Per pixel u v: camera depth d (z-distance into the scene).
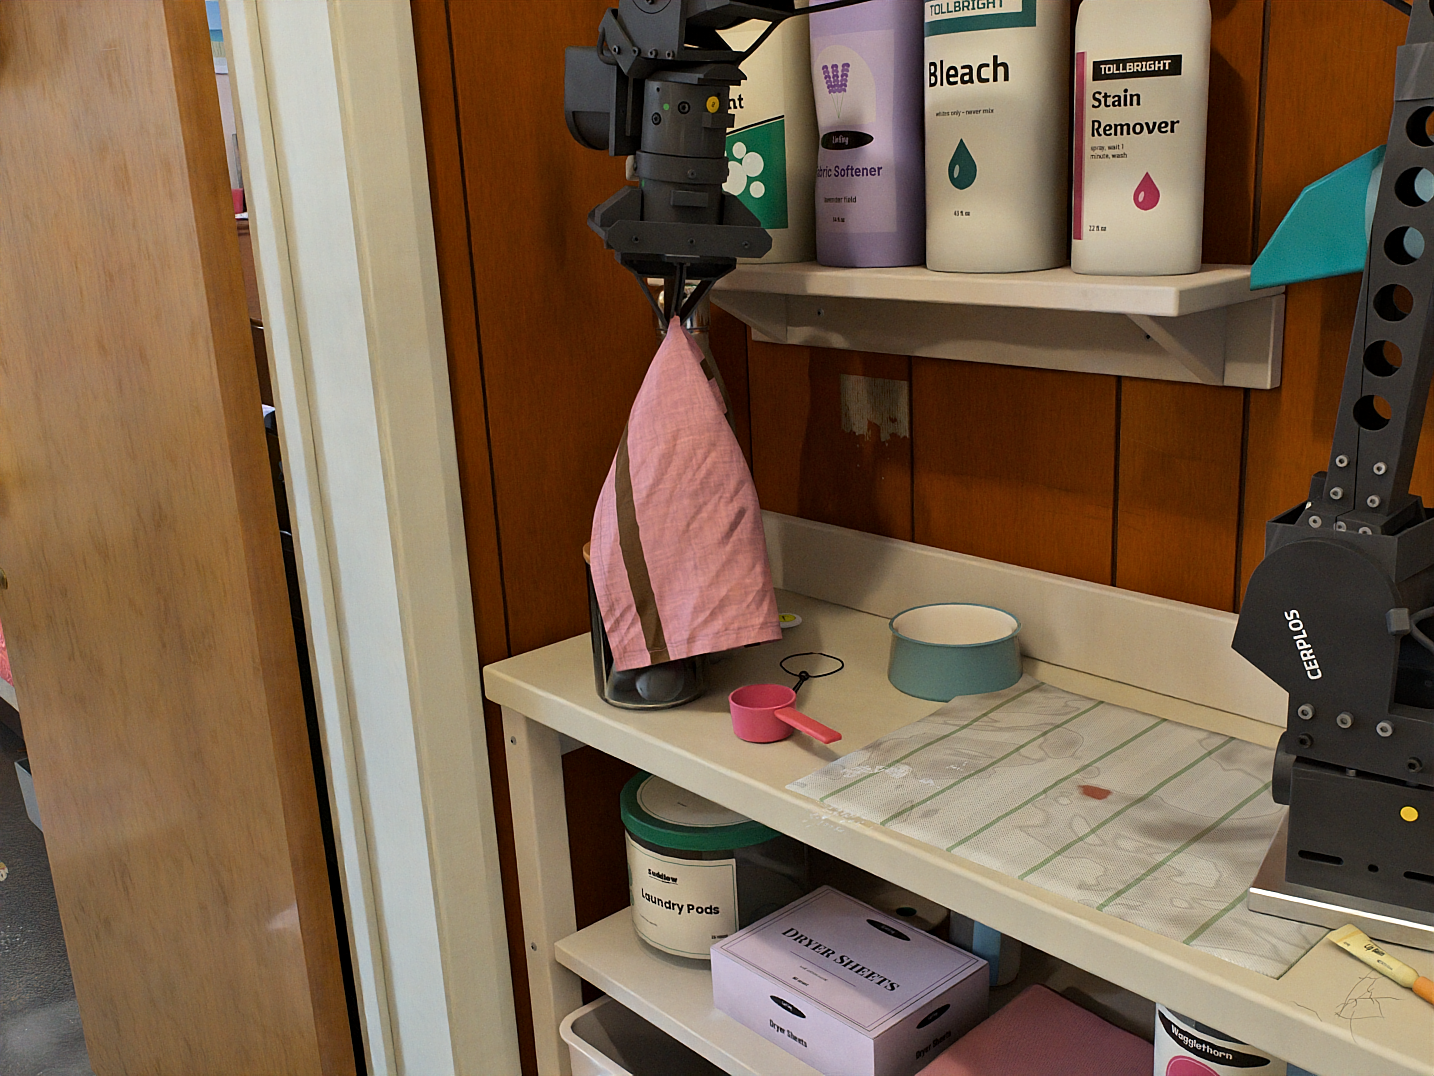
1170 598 1.046
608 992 1.169
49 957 2.456
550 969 1.224
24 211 1.468
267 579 1.246
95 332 1.387
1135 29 0.866
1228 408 0.978
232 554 1.248
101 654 1.611
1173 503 1.026
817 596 1.286
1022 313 1.067
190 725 1.434
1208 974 0.696
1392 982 0.681
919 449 1.196
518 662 1.170
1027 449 1.112
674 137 0.928
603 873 1.319
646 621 1.015
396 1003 1.302
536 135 1.134
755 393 1.333
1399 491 0.705
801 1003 1.031
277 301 1.139
